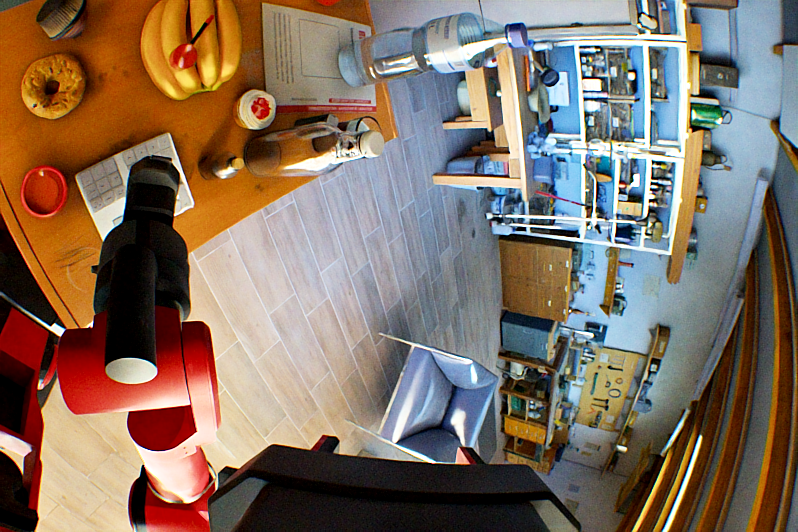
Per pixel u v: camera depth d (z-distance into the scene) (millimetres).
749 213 2631
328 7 614
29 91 240
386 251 2468
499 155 3001
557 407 4934
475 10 796
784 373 1043
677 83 2502
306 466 99
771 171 2291
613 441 5456
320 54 625
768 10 1561
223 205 535
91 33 296
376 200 2299
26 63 236
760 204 2278
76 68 282
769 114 2059
